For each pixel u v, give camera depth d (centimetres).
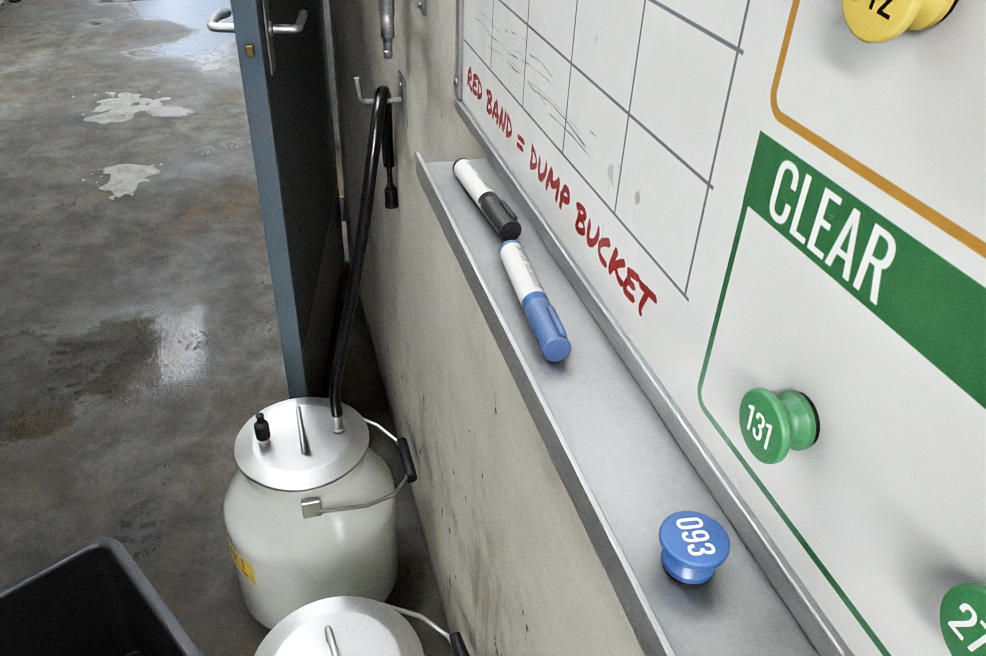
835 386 32.8
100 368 223.3
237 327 241.5
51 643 137.7
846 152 30.4
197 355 229.7
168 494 186.7
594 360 52.8
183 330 239.3
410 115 125.8
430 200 72.4
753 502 40.2
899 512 30.2
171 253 275.2
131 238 282.5
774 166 34.9
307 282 191.9
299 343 180.8
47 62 433.0
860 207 30.1
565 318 56.7
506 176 73.1
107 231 285.9
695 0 39.2
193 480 190.5
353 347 235.6
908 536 29.9
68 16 506.7
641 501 42.8
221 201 308.2
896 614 31.1
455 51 85.4
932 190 26.7
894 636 31.4
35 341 232.2
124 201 305.1
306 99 193.2
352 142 215.9
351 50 190.3
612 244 53.0
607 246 53.8
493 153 76.4
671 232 44.8
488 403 99.8
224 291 257.3
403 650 113.0
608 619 67.2
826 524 34.6
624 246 51.2
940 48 25.6
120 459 195.2
